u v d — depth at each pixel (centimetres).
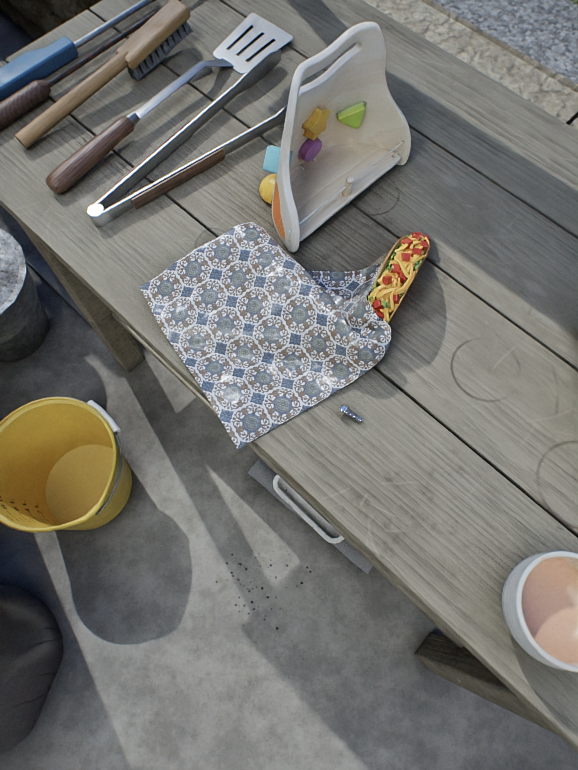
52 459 129.7
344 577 122.4
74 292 104.4
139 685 114.2
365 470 52.5
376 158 64.8
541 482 52.1
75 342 144.6
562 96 96.7
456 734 111.0
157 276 58.8
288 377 55.9
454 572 49.0
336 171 64.1
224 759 109.3
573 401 55.2
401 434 53.9
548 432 54.0
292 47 75.0
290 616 119.3
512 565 49.2
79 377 140.8
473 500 51.4
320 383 55.6
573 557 43.1
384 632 118.2
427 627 118.6
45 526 113.5
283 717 112.0
